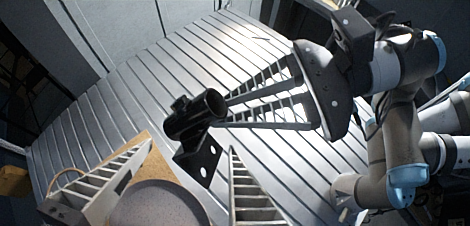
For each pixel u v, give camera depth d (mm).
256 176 424
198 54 597
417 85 140
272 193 406
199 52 602
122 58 606
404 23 686
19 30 223
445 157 113
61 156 415
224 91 530
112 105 493
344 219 327
